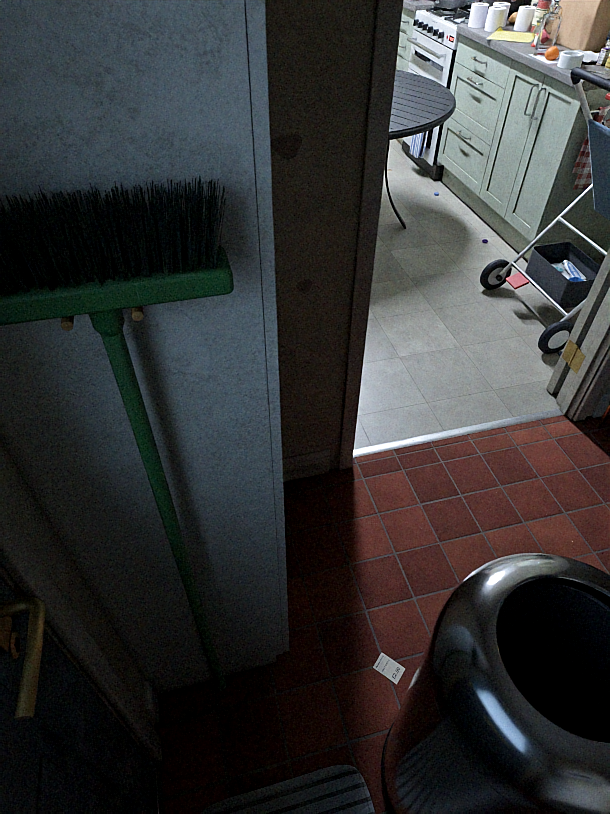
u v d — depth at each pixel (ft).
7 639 2.013
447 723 2.515
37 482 2.558
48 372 2.147
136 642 3.957
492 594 2.606
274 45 3.318
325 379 5.427
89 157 1.649
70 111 1.554
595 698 3.244
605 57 8.060
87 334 2.071
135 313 1.767
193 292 1.783
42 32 1.419
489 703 2.301
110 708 3.316
